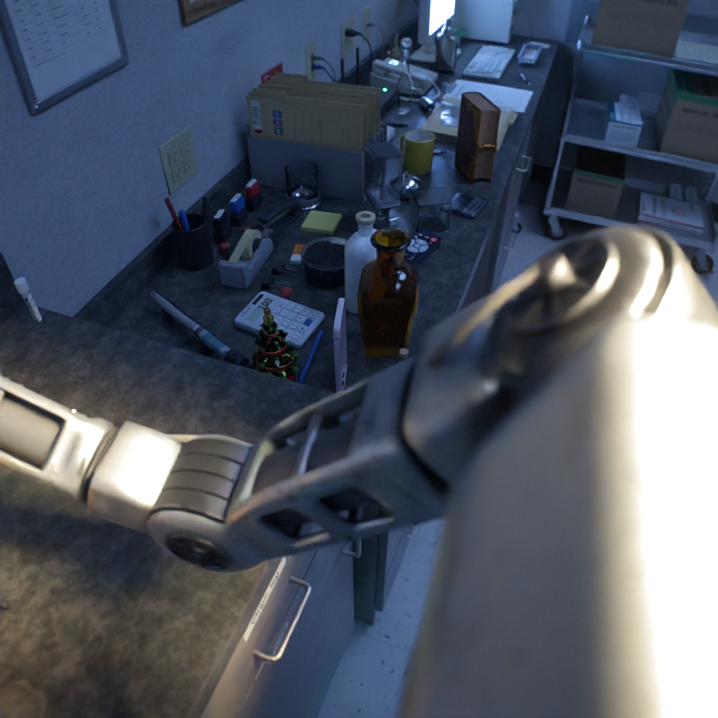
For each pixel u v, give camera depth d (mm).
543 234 2685
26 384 797
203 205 1201
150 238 1236
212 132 1342
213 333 1073
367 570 1230
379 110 1419
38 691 511
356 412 980
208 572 604
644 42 1956
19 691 510
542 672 108
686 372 146
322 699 1201
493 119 1412
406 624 1447
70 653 538
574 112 2493
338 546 943
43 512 652
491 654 120
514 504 145
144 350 843
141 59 1050
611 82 2559
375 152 1234
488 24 2400
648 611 103
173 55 1132
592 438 140
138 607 575
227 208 1445
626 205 2576
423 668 132
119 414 758
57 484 437
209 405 768
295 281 1230
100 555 615
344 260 1087
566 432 148
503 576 132
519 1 2473
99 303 1106
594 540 120
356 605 1389
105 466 438
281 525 416
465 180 1534
